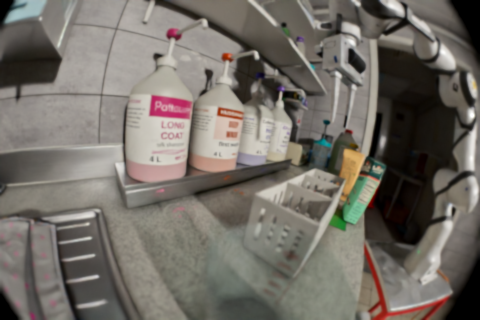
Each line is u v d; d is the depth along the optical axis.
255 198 0.217
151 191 0.300
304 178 0.355
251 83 0.747
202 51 0.507
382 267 0.294
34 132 0.188
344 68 0.261
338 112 1.137
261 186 0.515
